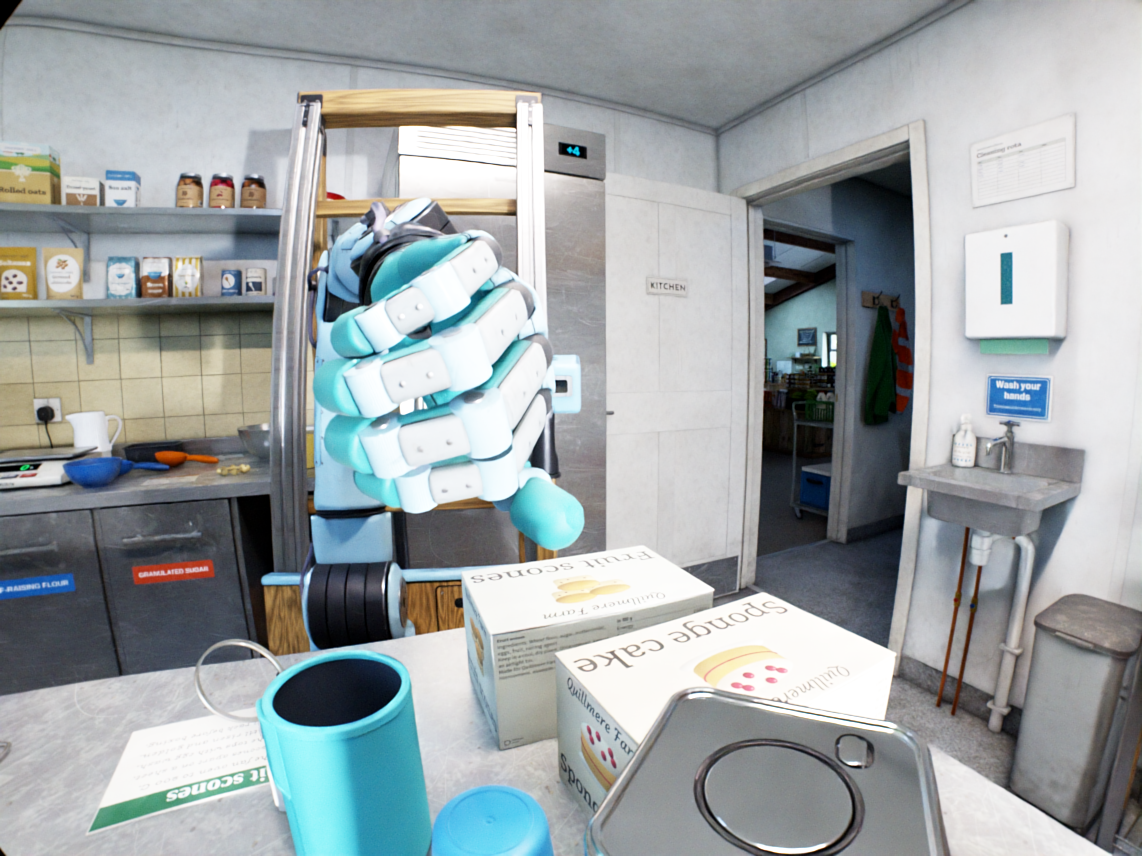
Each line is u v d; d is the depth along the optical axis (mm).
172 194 1627
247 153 1723
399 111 879
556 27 1727
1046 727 1090
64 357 1528
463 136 1420
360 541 659
